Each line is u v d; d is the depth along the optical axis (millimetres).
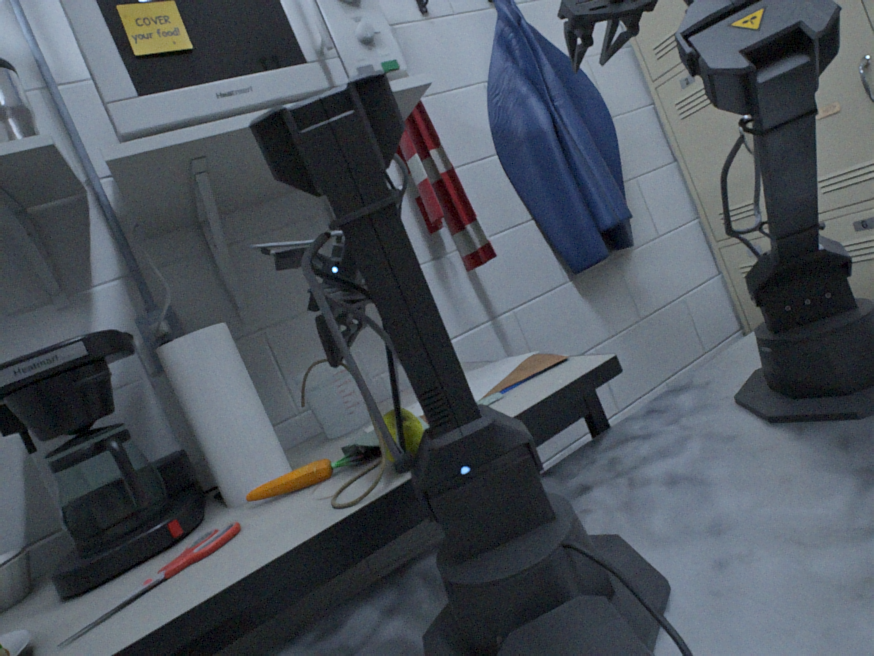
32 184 914
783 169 470
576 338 1479
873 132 1223
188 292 1095
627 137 1655
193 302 1097
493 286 1391
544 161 1435
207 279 1113
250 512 760
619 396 1515
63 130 1040
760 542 416
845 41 1202
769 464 511
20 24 1007
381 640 499
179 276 1092
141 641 493
